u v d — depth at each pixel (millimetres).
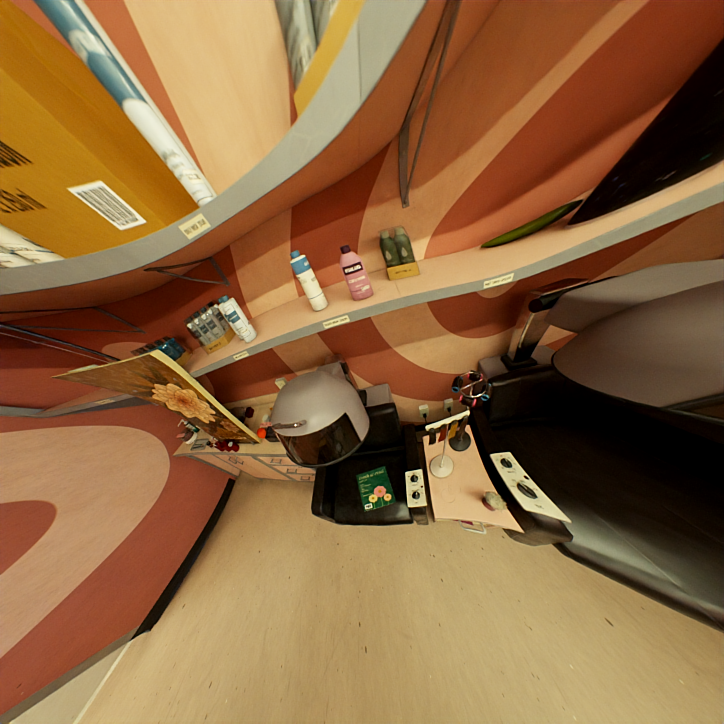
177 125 579
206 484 1704
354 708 976
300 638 1107
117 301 977
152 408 1470
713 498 813
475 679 916
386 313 987
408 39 317
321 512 976
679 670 901
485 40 499
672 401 463
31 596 1197
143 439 1402
